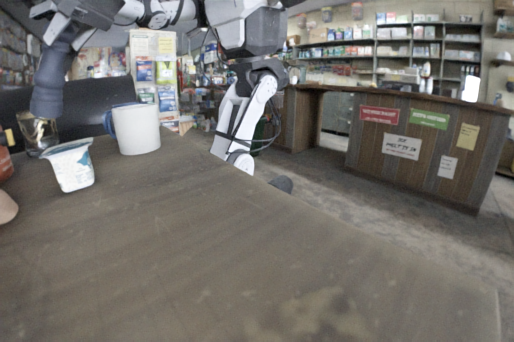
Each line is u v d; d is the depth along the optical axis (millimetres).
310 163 2328
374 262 107
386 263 105
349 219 1292
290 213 163
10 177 165
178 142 366
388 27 2770
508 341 280
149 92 1711
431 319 62
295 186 1776
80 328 51
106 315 62
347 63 3559
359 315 74
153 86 1808
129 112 268
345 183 1828
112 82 669
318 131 2975
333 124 3747
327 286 94
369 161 1853
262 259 114
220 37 654
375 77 3147
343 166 2244
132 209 153
